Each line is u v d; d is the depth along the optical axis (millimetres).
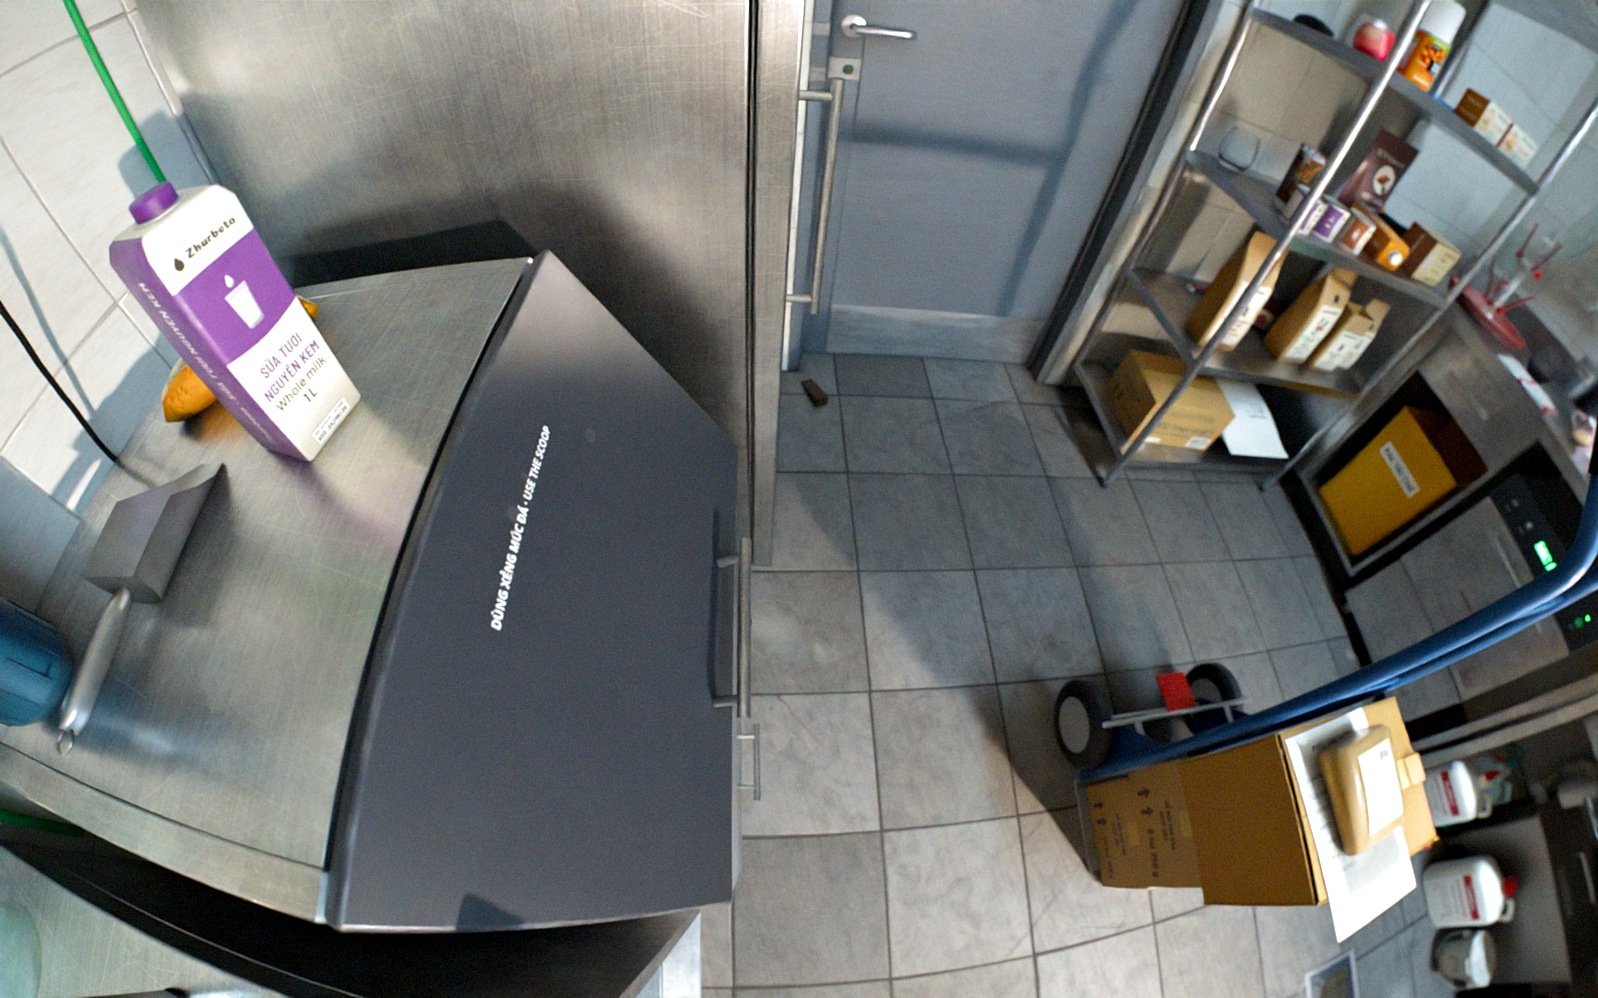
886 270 1498
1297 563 1432
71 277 263
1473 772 812
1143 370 1399
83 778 185
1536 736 831
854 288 1552
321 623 271
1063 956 866
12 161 170
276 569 286
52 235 232
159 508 289
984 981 846
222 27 275
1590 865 507
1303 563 1433
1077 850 992
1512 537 753
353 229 503
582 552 427
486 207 514
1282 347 1142
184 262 198
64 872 186
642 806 397
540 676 352
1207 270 1342
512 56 384
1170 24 845
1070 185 1240
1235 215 1174
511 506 371
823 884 955
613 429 507
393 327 422
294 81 346
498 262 479
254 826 201
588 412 479
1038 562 1388
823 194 555
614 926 581
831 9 854
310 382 317
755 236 580
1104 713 970
